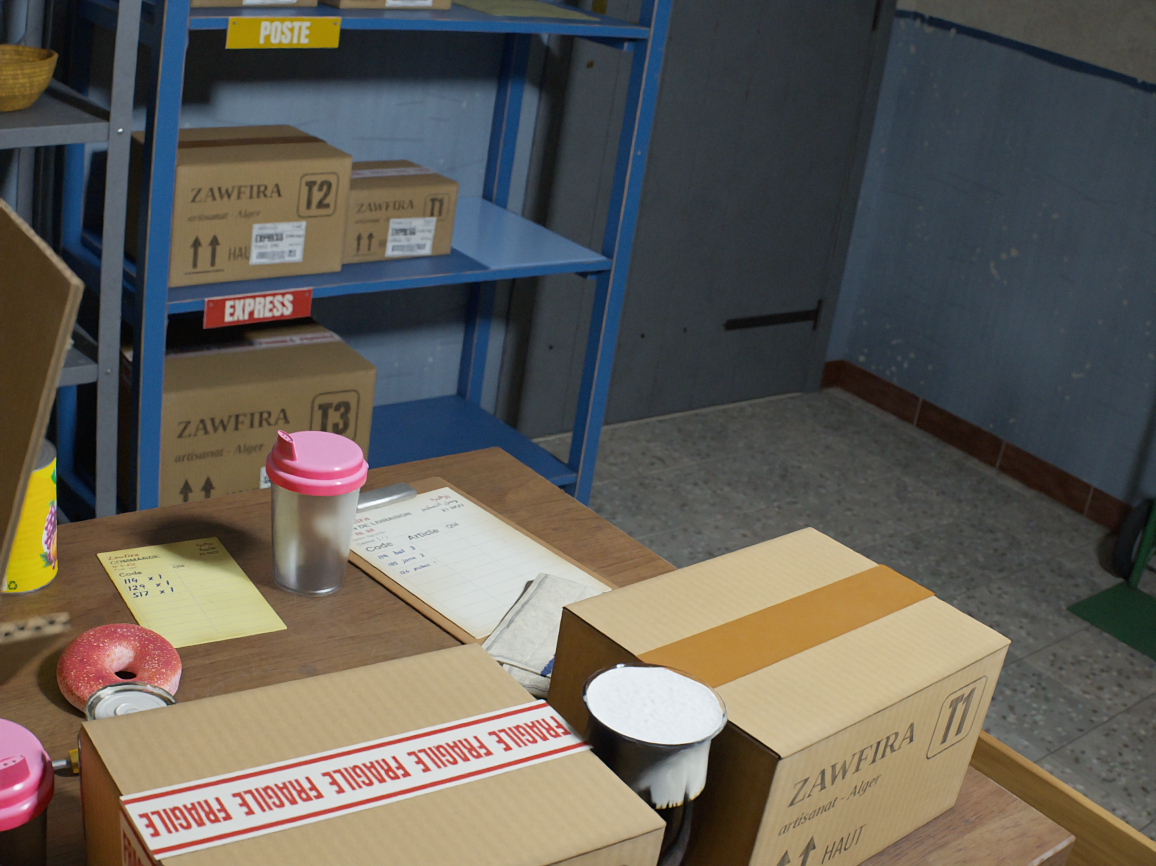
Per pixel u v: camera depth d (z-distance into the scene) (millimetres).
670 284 3614
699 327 3745
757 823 784
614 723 749
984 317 3775
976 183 3725
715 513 3309
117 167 2095
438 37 2894
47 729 900
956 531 3411
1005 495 3663
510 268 2674
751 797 784
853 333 4145
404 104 2912
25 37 2334
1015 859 924
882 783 869
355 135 2869
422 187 2595
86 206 2557
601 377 2933
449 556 1200
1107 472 3537
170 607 1063
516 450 3068
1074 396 3586
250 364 2517
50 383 432
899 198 3937
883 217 3993
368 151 2905
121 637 970
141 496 2358
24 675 949
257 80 2677
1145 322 3387
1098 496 3566
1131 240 3381
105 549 1127
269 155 2359
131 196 2401
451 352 3260
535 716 764
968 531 3421
